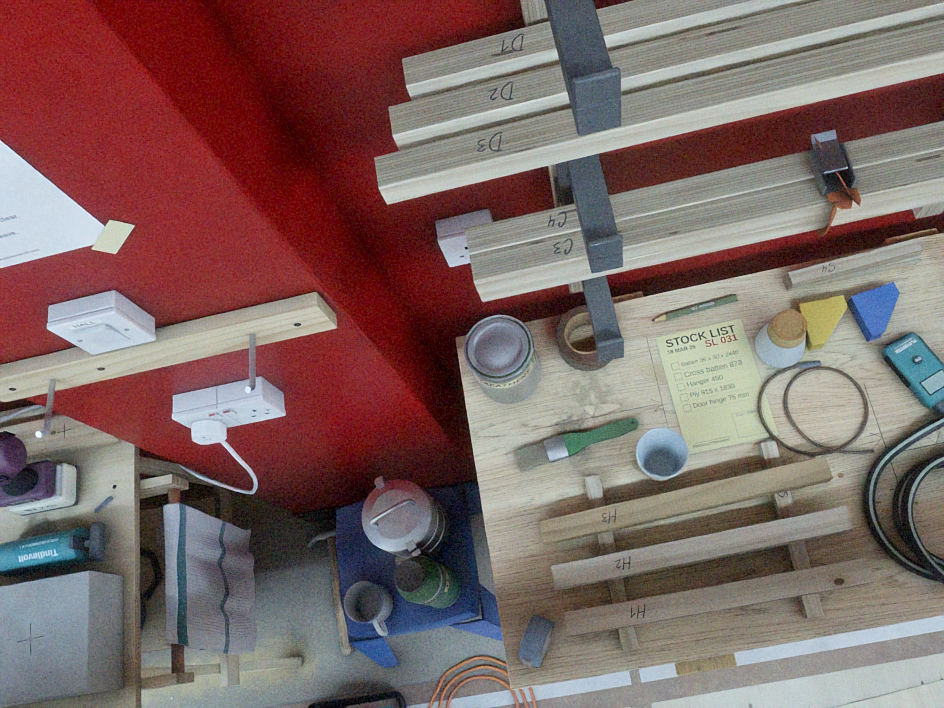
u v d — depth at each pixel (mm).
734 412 1287
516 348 1258
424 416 1466
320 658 2021
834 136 872
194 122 667
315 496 1908
